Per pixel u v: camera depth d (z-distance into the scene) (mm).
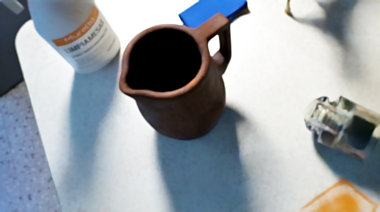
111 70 628
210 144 562
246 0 628
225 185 537
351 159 531
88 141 585
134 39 436
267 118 567
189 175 548
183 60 538
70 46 541
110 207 543
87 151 579
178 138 512
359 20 611
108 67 630
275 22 627
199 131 499
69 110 609
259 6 642
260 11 639
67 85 626
